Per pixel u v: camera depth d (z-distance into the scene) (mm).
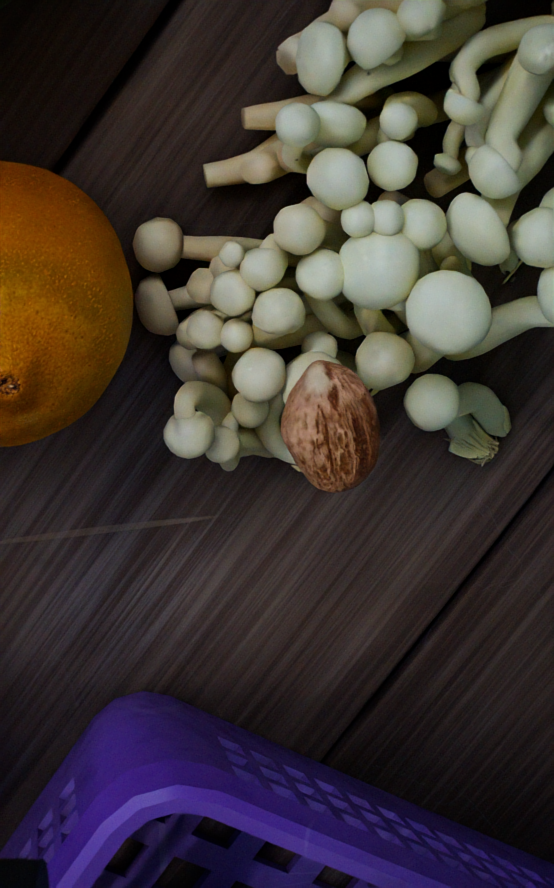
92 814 361
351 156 350
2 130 376
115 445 413
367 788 461
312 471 356
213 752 408
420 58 355
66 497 416
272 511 430
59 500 416
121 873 463
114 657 437
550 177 409
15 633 428
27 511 415
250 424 385
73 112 377
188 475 420
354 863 372
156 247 380
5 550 418
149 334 403
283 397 370
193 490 422
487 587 453
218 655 443
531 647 464
